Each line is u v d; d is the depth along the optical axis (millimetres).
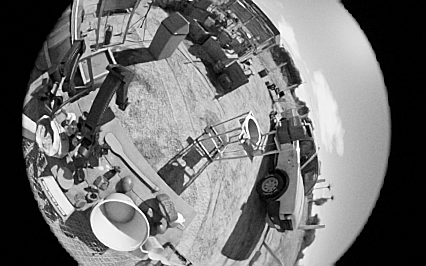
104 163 472
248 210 2276
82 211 268
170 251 970
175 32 1224
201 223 1444
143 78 1453
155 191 632
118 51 1200
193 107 1969
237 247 1724
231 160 2280
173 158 1497
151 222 535
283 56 33518
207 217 1548
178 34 1308
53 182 162
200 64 2447
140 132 1285
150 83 1519
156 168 1305
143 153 1248
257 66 6844
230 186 2074
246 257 1792
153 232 512
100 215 295
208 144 1979
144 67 1492
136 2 665
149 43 1628
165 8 2214
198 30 2413
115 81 276
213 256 1309
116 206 434
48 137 171
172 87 1773
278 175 2510
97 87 934
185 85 1974
